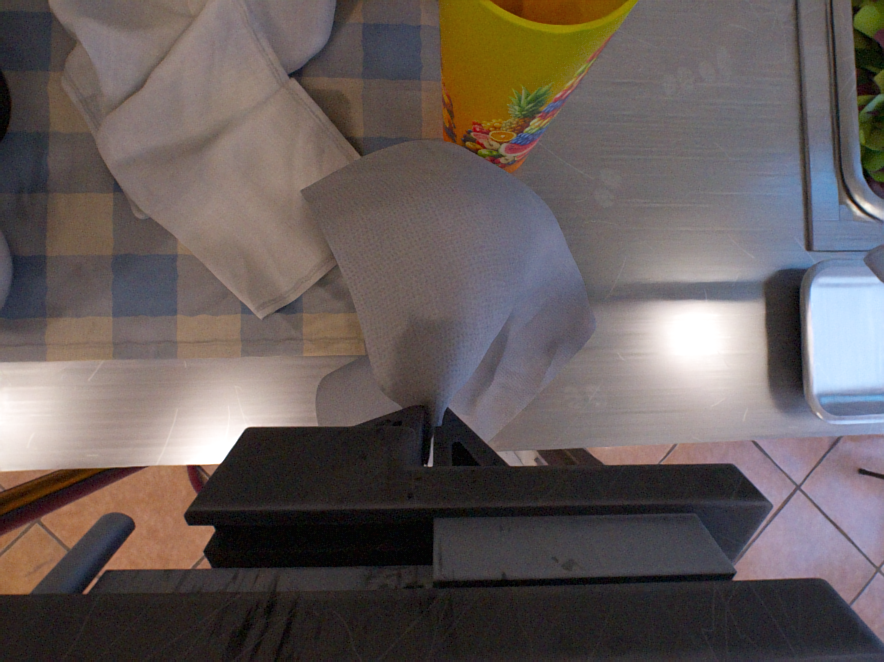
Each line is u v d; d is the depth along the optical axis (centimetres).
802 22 25.2
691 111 24.7
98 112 21.6
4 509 44.5
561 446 23.4
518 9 17.5
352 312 22.6
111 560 100.5
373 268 11.3
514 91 14.0
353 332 22.6
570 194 23.9
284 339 22.2
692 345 24.3
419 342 10.3
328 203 13.3
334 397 16.6
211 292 22.0
